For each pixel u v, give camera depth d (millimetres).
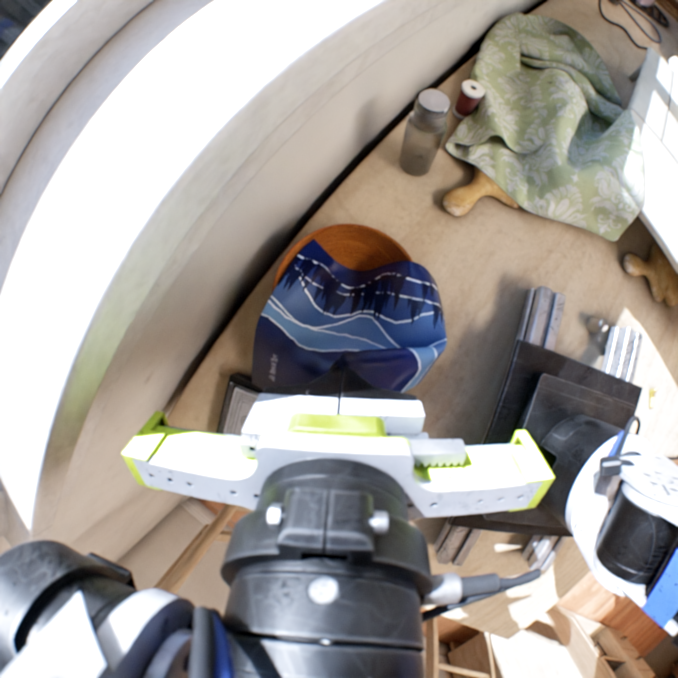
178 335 248
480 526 239
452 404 278
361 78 181
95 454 224
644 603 64
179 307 220
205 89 84
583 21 226
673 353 249
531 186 237
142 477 109
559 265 263
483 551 280
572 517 152
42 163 92
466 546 247
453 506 104
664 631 884
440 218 272
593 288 260
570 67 203
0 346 98
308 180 252
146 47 85
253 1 80
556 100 207
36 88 72
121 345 162
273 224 261
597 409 212
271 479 93
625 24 208
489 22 228
